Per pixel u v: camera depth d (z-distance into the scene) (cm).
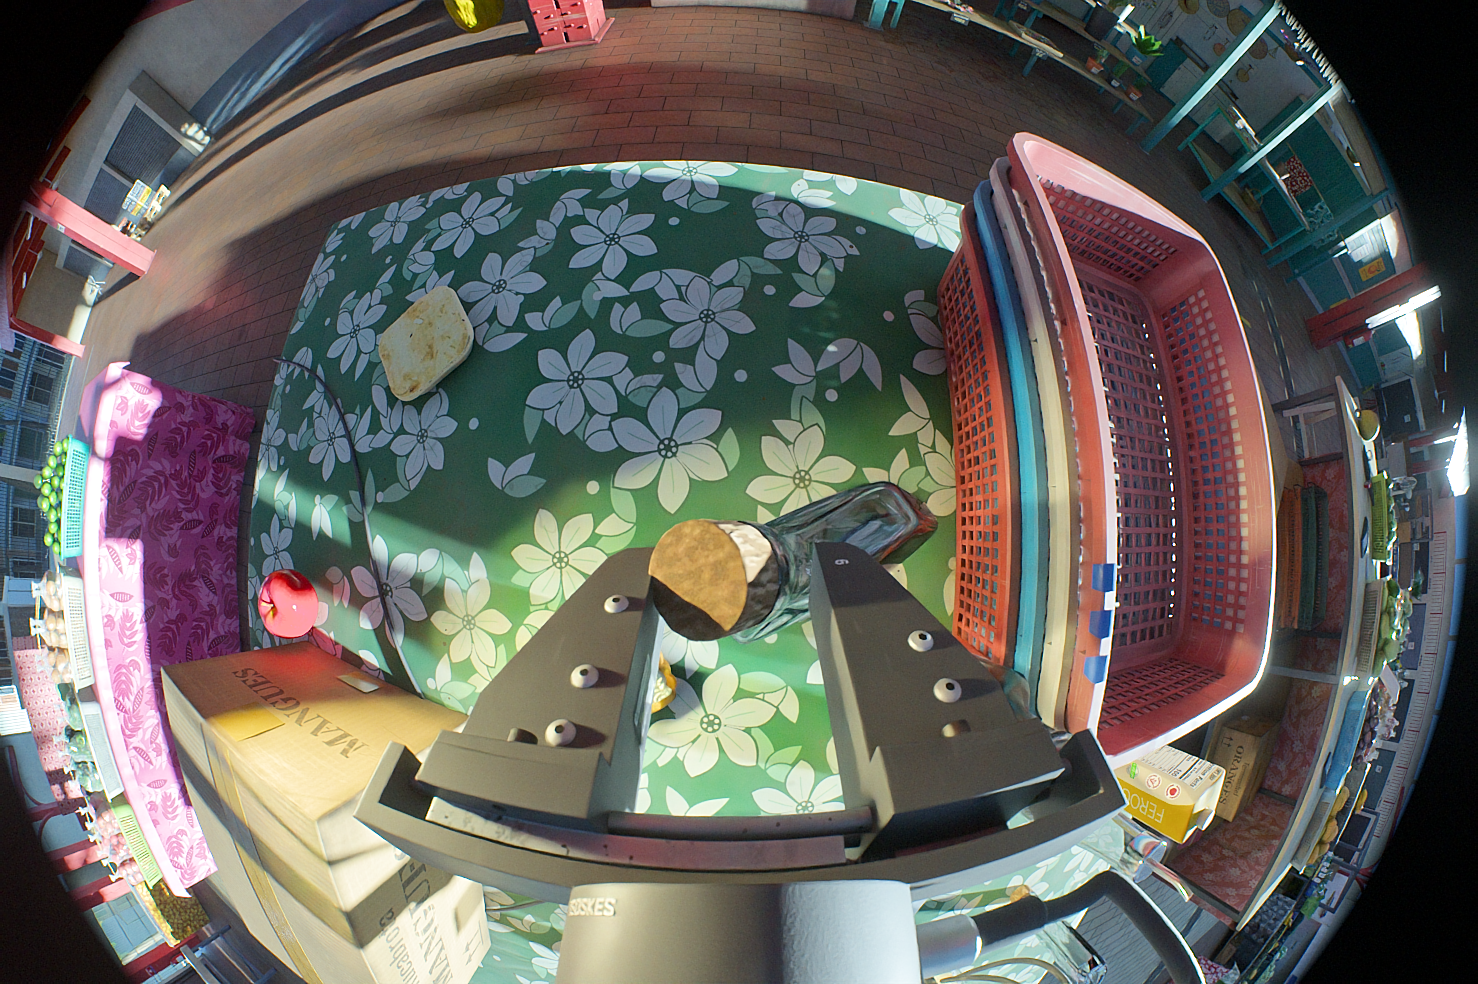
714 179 40.5
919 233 39.6
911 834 5.8
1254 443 17.8
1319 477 80.2
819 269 39.2
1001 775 5.2
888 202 40.1
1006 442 25.8
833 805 34.3
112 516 45.7
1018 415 25.5
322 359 39.5
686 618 11.1
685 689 35.7
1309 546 55.5
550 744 7.2
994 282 26.6
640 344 38.6
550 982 31.4
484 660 36.0
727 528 10.9
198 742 13.8
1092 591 16.8
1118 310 29.1
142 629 56.4
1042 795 6.2
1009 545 25.1
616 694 8.3
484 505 37.4
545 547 37.0
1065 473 19.6
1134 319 31.8
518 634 36.3
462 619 36.4
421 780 5.5
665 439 37.7
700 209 40.0
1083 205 22.5
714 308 38.8
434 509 37.4
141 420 57.3
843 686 8.9
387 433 38.3
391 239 40.9
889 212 39.9
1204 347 22.6
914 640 8.9
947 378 38.0
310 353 39.7
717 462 37.4
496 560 36.9
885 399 37.8
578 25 128.6
